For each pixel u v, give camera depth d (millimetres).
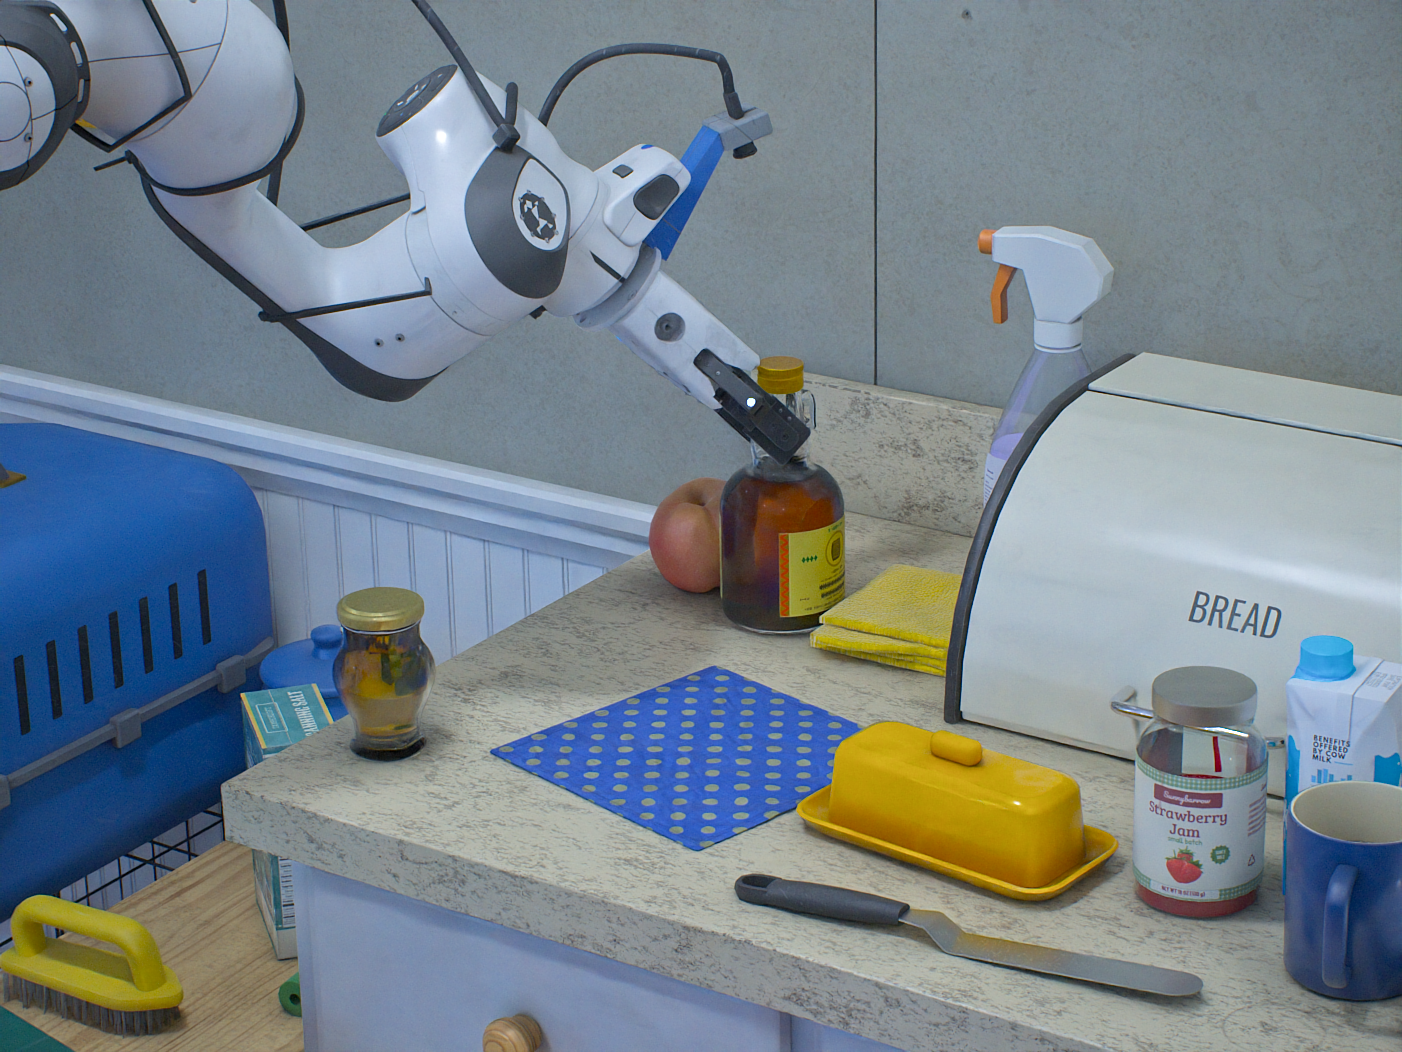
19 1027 2069
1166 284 2292
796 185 2443
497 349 2658
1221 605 2008
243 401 2840
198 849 3047
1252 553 2013
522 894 1925
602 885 1904
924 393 2436
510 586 2723
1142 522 2057
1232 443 2086
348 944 2076
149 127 1837
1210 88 2226
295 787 2038
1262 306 2255
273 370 2808
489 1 2552
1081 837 1905
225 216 1927
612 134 2525
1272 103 2204
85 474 2733
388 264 2016
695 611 2299
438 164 2017
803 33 2397
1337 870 1721
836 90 2397
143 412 2883
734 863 1928
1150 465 2085
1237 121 2222
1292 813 1757
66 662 2591
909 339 2429
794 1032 1914
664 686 2172
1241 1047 1715
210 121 1842
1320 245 2216
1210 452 2082
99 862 2682
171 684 2703
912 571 2294
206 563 2713
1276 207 2226
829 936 1840
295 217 2739
